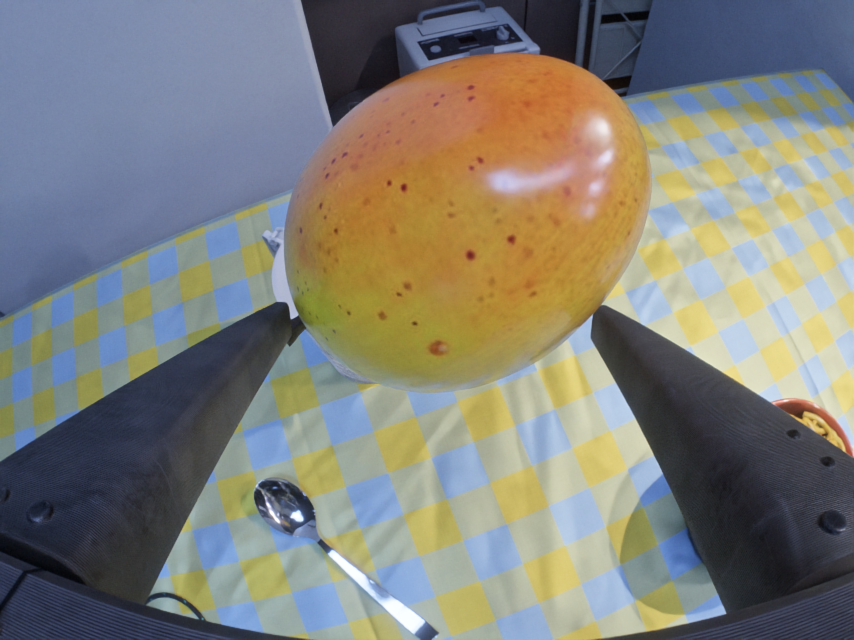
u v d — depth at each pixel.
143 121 0.474
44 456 0.061
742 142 0.545
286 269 0.133
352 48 1.251
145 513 0.061
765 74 0.609
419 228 0.102
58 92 0.389
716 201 0.506
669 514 0.374
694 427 0.076
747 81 0.599
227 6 0.402
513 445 0.411
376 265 0.107
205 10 0.395
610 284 0.110
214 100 0.493
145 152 0.511
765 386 0.413
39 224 0.516
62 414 0.435
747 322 0.443
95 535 0.050
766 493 0.056
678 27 1.054
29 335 0.477
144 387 0.087
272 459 0.414
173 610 0.353
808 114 0.573
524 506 0.388
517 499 0.391
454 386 0.125
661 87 1.239
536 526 0.380
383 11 1.176
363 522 0.389
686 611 0.334
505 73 0.103
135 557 0.057
